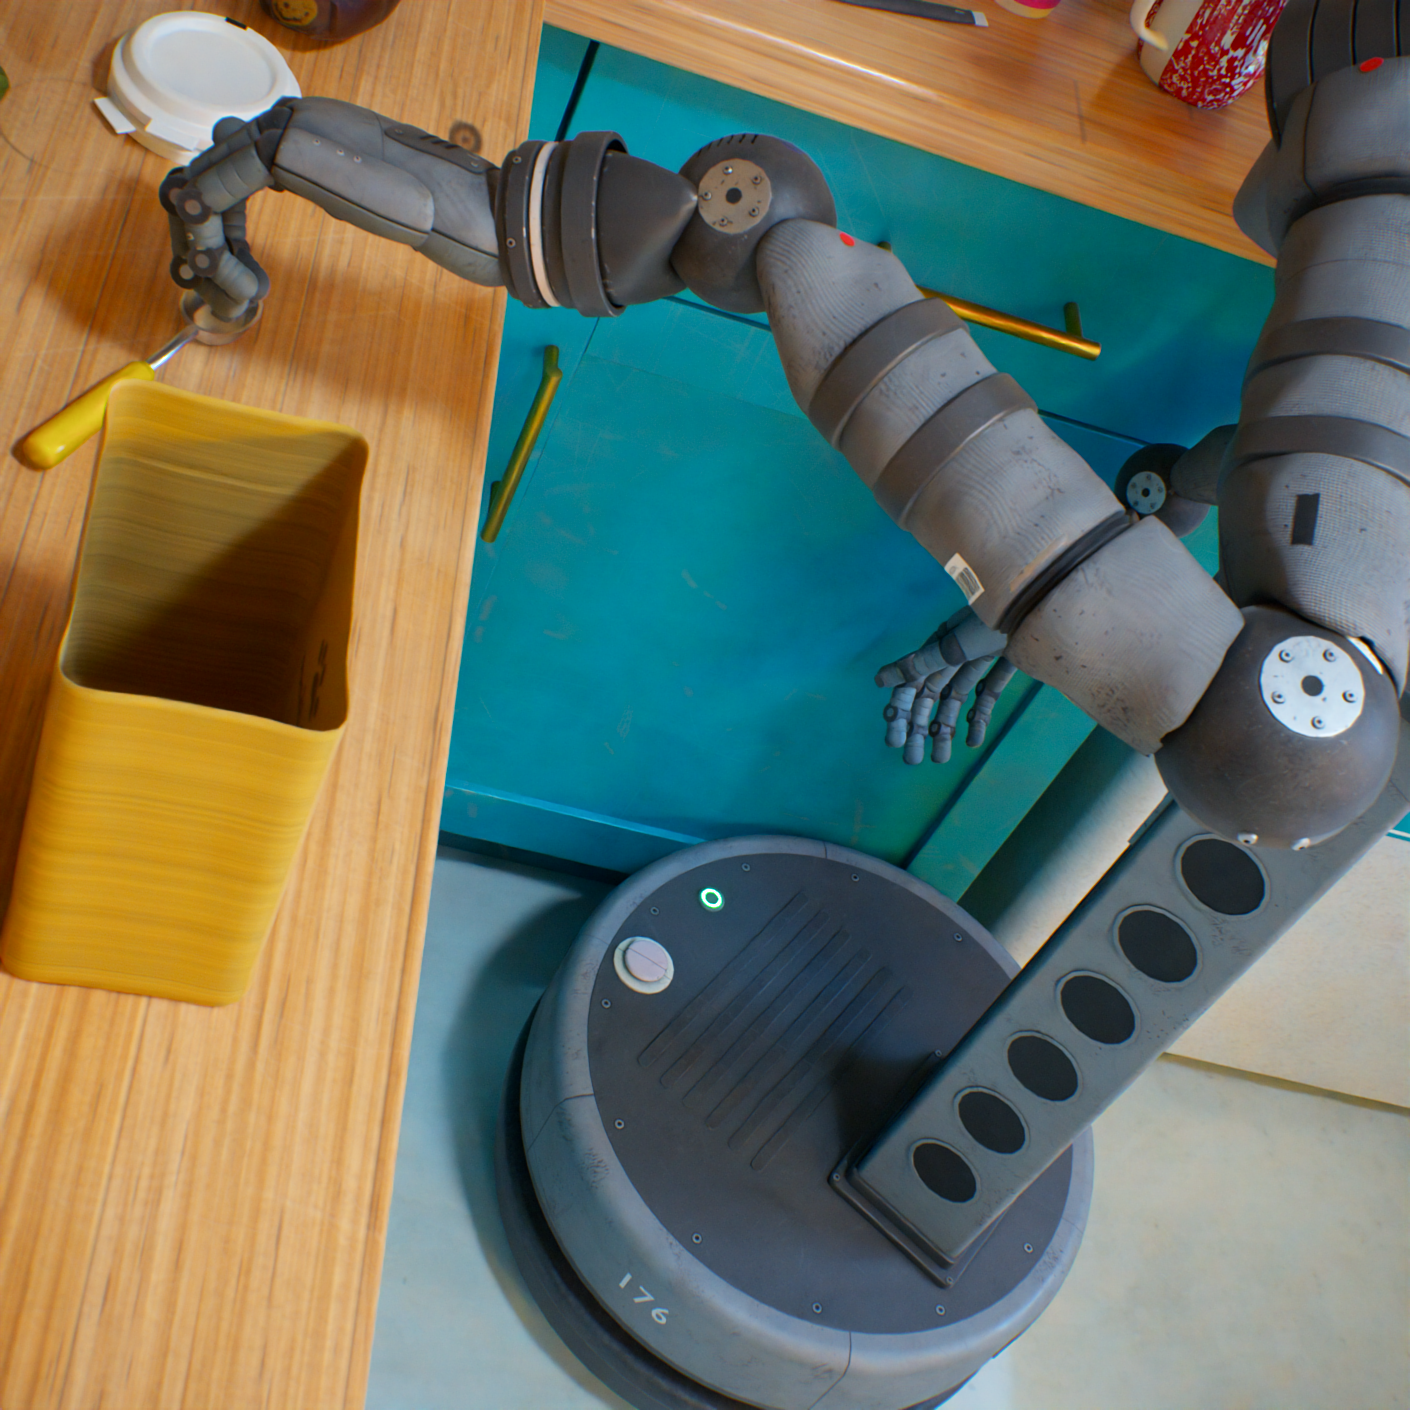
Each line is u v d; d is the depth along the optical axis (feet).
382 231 2.508
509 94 3.433
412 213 2.492
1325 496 2.330
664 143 4.093
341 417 2.859
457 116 3.350
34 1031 2.175
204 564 2.292
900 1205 4.994
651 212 2.446
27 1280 2.020
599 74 3.981
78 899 2.095
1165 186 4.038
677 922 5.373
